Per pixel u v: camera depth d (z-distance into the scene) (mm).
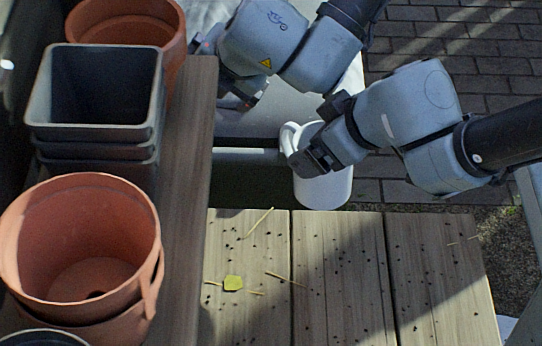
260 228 1092
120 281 568
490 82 2592
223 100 1171
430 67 769
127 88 619
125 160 567
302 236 1084
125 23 720
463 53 2693
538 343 1391
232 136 1158
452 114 770
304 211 1115
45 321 507
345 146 854
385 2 861
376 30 2766
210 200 1319
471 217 1115
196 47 982
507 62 2665
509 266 2087
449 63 2655
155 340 573
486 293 1029
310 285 1030
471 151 726
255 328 984
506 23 2818
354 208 2189
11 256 508
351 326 990
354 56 862
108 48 593
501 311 1992
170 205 660
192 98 751
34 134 554
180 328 581
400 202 2230
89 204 546
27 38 643
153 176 592
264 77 948
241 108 1025
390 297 1023
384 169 2315
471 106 2512
